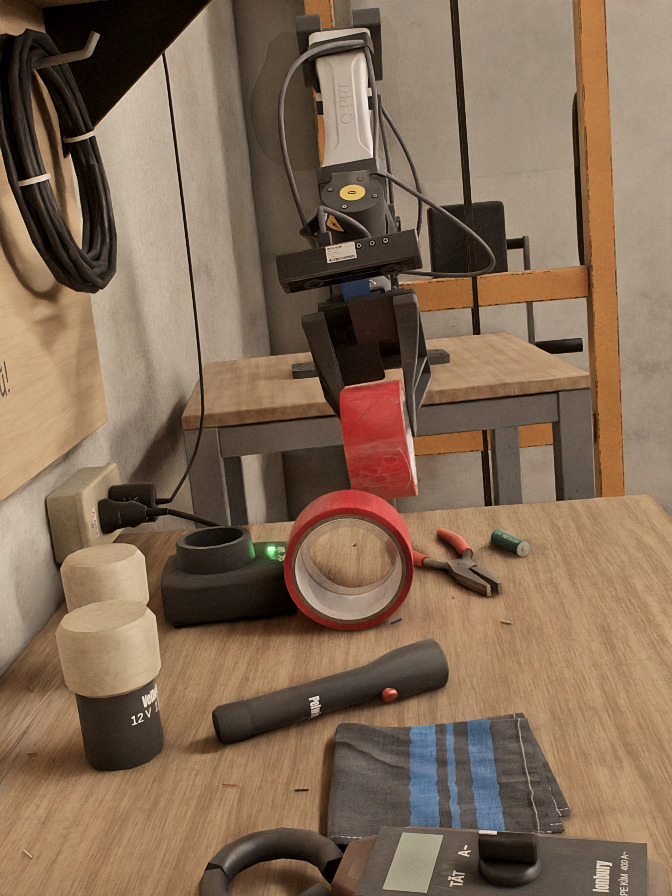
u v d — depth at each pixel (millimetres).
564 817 564
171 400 1496
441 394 1161
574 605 848
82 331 1057
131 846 576
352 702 702
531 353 1349
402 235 906
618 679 714
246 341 2215
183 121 1740
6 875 560
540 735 651
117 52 1016
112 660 637
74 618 660
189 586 870
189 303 1673
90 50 903
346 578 961
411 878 476
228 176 2153
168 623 894
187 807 610
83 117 999
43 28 1010
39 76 987
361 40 1100
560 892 457
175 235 1611
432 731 654
